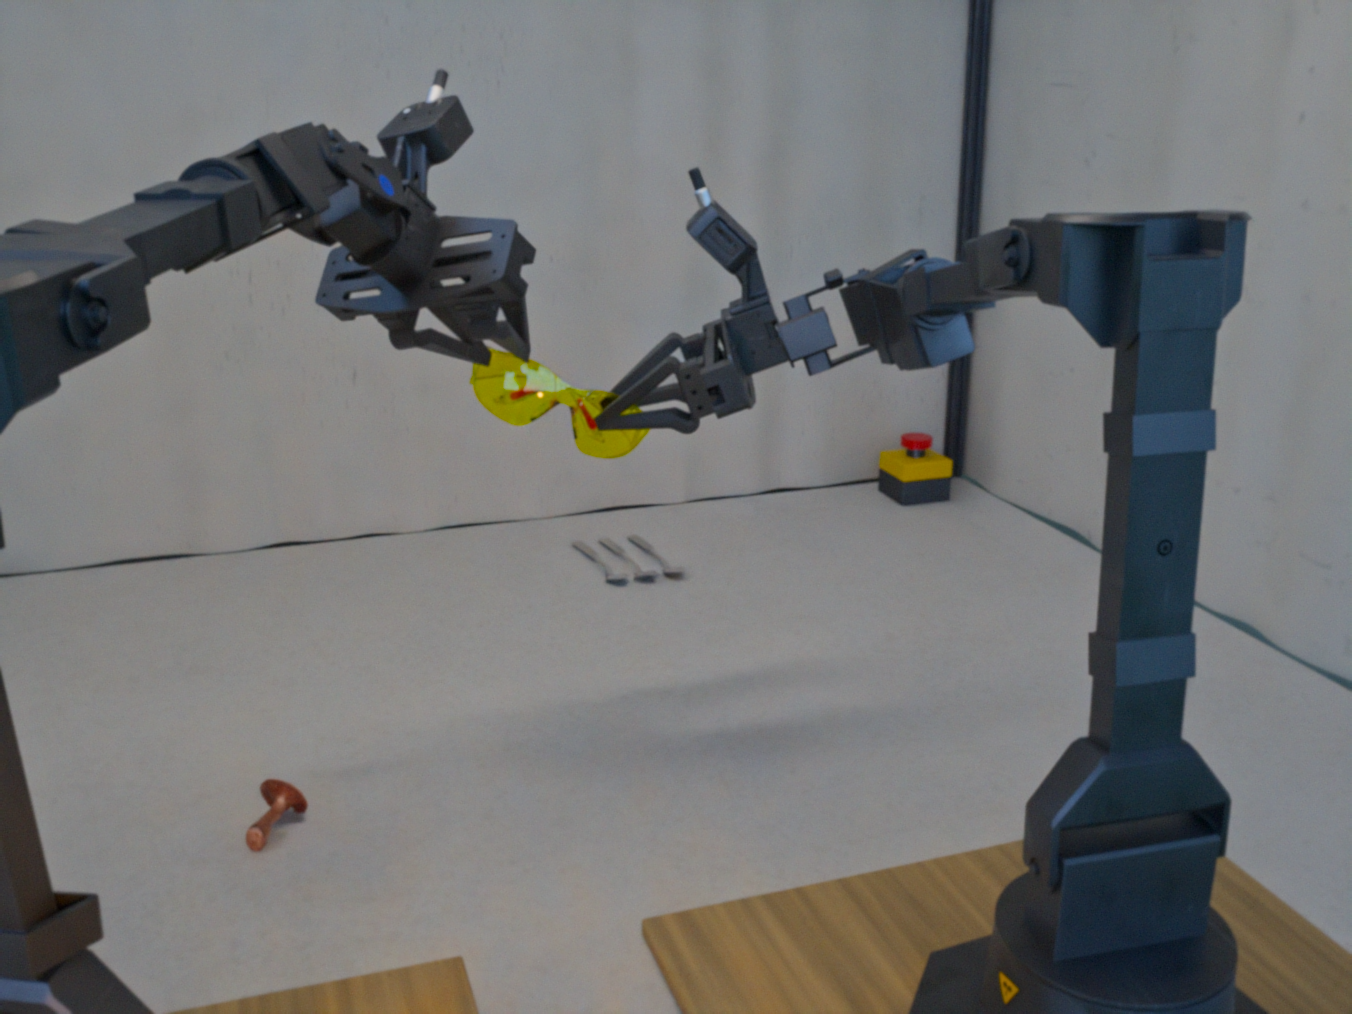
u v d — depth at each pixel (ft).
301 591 4.541
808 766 3.386
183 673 3.922
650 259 5.130
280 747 3.491
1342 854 2.975
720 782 3.313
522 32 4.703
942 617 4.299
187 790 3.279
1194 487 2.005
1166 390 1.951
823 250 5.338
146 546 4.860
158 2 4.313
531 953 2.670
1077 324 4.914
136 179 4.471
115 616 4.335
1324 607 3.866
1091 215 1.905
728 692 3.792
